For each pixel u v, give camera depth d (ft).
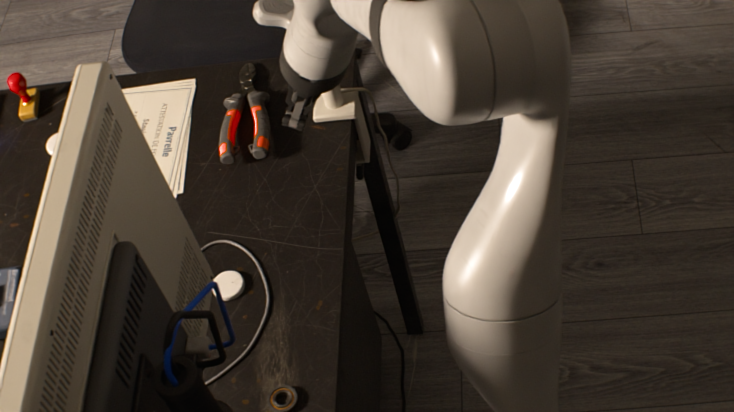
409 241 7.418
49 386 2.595
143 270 3.104
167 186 3.563
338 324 4.237
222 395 4.132
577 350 6.706
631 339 6.683
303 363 4.158
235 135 4.925
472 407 6.599
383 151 7.932
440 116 2.437
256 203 4.668
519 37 2.373
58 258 2.715
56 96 5.298
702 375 6.447
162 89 5.179
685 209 7.186
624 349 6.651
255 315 4.326
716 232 7.035
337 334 4.210
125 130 3.224
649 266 6.974
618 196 7.344
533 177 2.587
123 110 3.219
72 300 2.761
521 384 2.784
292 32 3.734
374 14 2.724
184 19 6.830
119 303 2.931
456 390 6.687
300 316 4.288
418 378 6.783
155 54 6.694
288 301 4.340
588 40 8.255
